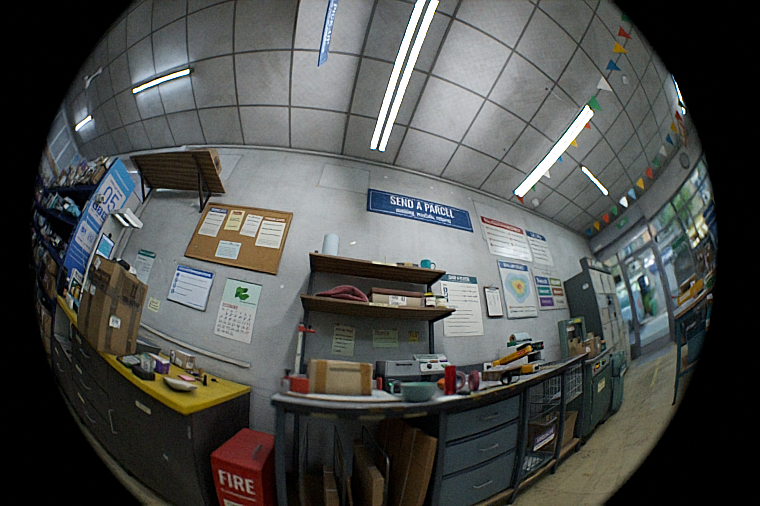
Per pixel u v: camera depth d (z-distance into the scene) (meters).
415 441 0.656
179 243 1.369
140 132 1.428
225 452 0.403
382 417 0.608
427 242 1.971
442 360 1.236
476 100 1.566
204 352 1.059
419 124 1.897
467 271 1.920
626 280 2.168
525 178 1.626
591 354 0.932
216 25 0.751
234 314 1.270
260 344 1.230
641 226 1.761
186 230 1.442
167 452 0.230
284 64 1.316
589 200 2.348
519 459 0.531
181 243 1.376
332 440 1.013
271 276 1.482
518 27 0.783
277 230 1.660
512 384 0.734
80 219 0.419
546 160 1.358
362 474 0.600
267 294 1.410
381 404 0.650
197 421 0.407
